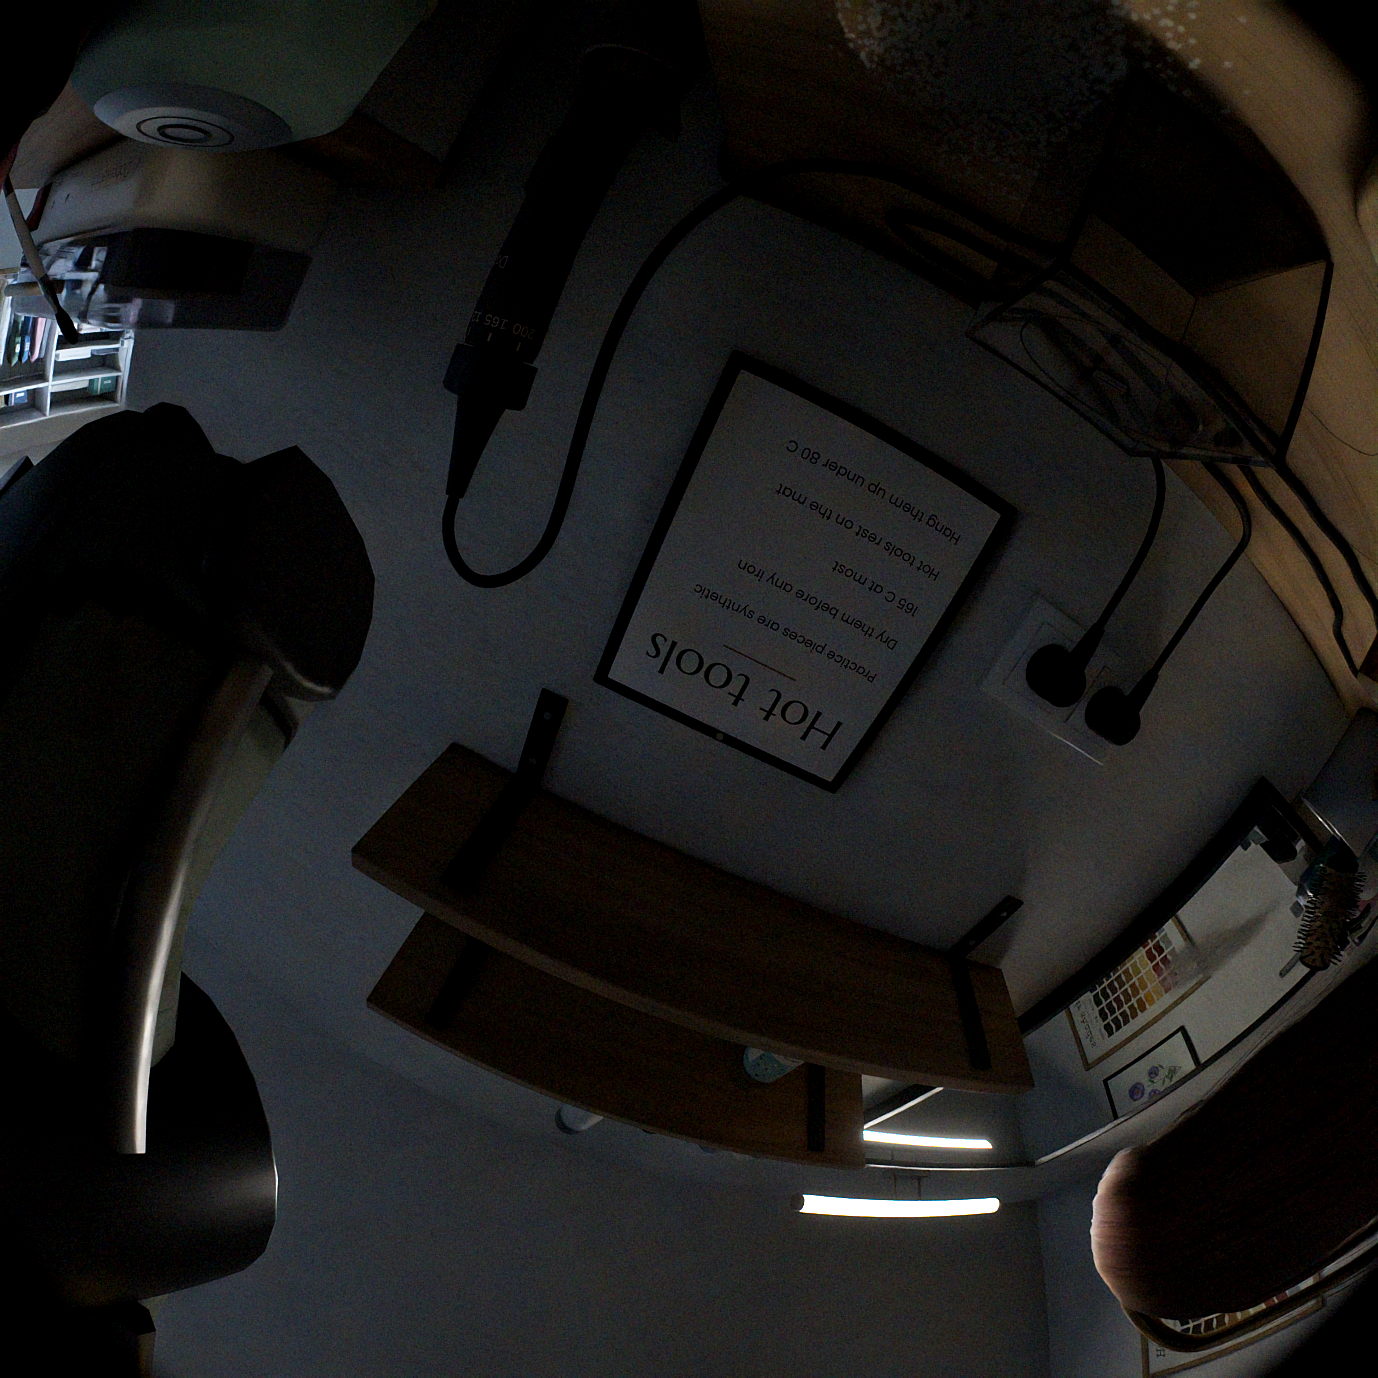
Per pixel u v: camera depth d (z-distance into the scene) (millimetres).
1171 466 254
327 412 332
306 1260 449
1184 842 383
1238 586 280
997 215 144
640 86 130
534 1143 980
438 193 251
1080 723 340
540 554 239
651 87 136
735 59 109
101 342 1945
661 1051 535
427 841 346
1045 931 452
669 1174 988
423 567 379
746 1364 557
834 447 294
